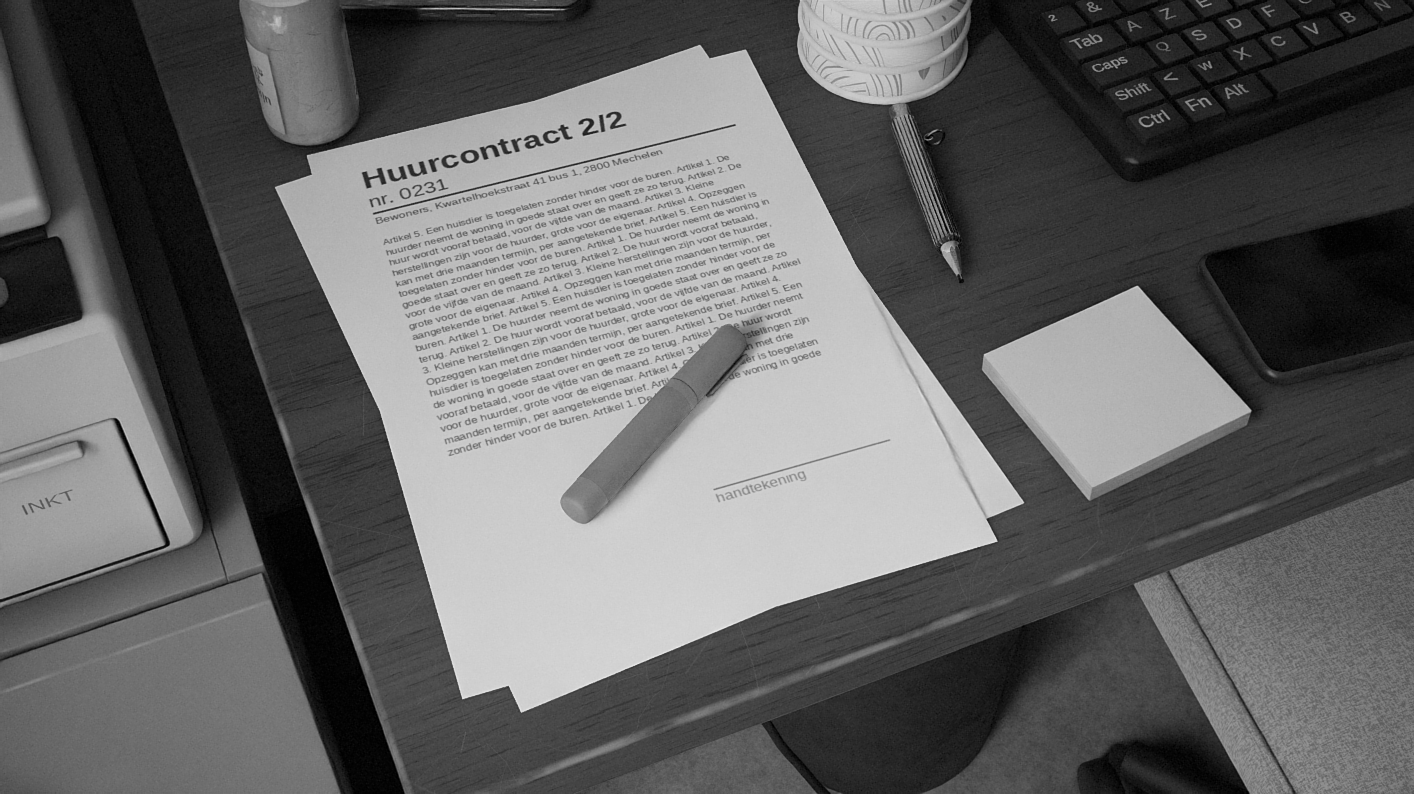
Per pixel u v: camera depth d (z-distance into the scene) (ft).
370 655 2.400
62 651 2.963
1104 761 4.819
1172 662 5.158
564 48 3.079
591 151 2.928
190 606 3.007
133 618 2.996
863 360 2.663
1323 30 2.957
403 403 2.637
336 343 2.713
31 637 2.971
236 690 3.146
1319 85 2.904
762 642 2.397
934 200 2.796
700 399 2.597
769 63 3.045
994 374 2.623
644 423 2.539
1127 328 2.654
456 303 2.745
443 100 3.012
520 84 3.030
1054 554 2.466
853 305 2.725
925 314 2.718
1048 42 2.978
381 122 2.985
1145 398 2.577
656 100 2.993
